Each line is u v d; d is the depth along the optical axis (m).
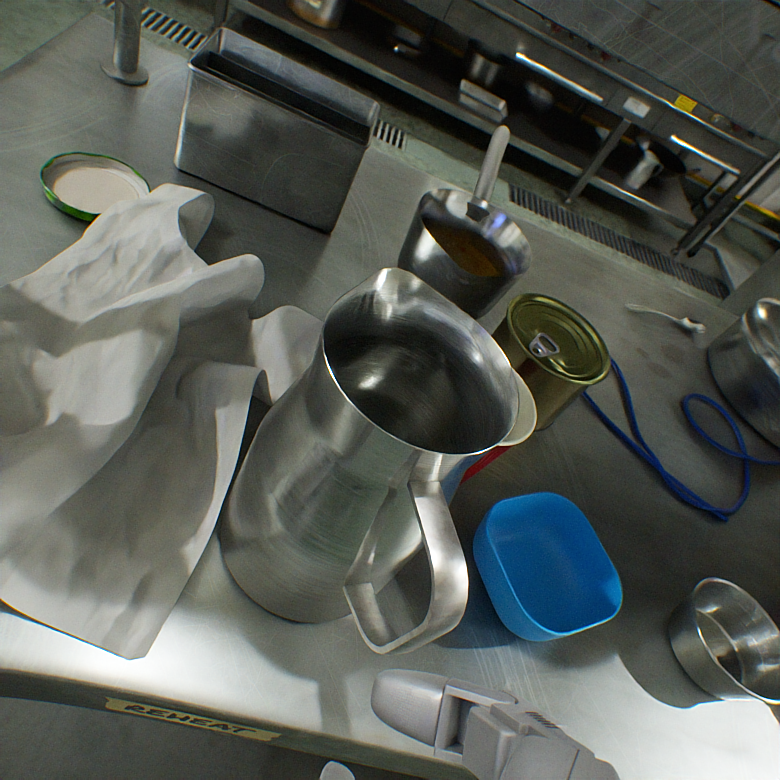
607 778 0.178
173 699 0.327
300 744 0.364
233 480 0.419
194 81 0.537
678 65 0.245
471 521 0.481
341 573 0.321
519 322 0.543
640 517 0.564
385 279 0.322
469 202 0.658
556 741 0.203
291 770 0.887
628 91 2.649
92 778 0.800
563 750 0.189
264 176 0.596
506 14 2.470
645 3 0.231
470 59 2.978
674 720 0.446
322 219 0.623
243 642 0.358
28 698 0.338
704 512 0.606
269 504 0.312
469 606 0.434
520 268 0.635
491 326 0.655
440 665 0.399
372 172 0.752
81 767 0.802
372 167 0.760
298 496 0.298
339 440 0.270
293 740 0.358
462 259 0.663
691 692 0.467
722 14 0.232
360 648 0.384
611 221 3.139
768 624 0.493
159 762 0.832
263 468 0.315
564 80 2.582
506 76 3.293
